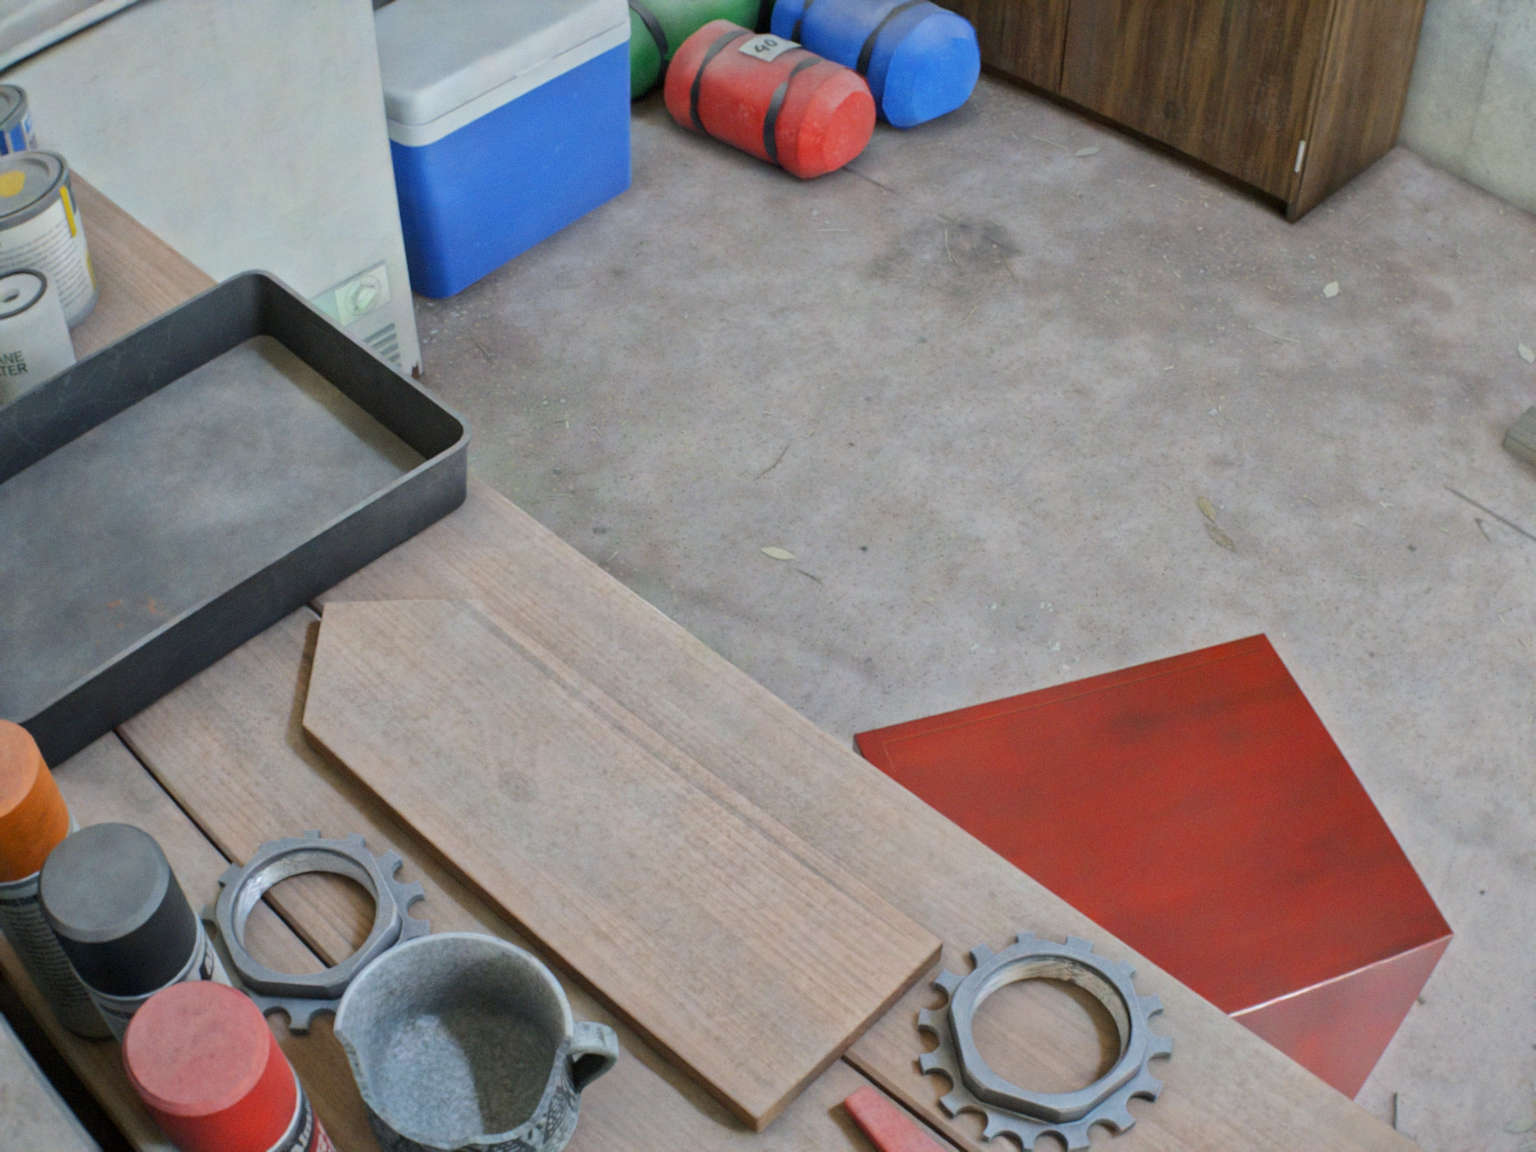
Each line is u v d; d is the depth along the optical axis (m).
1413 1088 1.655
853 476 2.323
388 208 2.194
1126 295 2.642
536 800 0.914
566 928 0.855
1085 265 2.698
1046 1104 0.783
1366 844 1.400
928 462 2.347
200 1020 0.607
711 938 0.854
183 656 0.971
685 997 0.828
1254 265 2.717
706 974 0.838
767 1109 0.785
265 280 1.196
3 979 1.702
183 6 1.768
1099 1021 0.842
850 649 2.097
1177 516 2.279
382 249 2.225
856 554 2.216
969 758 1.466
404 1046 0.809
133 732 0.962
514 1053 0.815
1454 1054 1.683
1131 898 1.362
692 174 2.871
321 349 1.176
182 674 0.980
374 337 2.296
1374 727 2.016
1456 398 2.485
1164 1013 0.845
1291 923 1.343
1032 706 1.509
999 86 3.122
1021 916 0.888
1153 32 2.769
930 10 2.866
